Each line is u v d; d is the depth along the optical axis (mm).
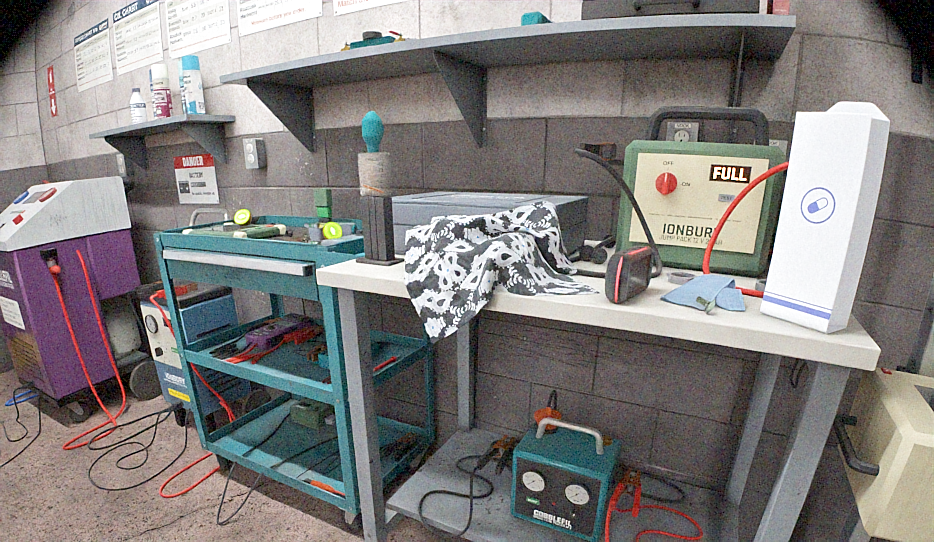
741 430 1267
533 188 1340
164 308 1789
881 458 620
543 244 856
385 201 954
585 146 908
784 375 1196
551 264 882
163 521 1527
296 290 1196
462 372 1592
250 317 2130
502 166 1359
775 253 648
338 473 1583
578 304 728
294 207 1780
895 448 580
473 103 1271
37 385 2033
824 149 556
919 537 577
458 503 1327
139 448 1929
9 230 1726
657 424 1412
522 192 1362
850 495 1206
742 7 763
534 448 1191
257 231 1424
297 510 1604
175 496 1646
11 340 2032
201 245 1316
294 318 1772
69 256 1899
